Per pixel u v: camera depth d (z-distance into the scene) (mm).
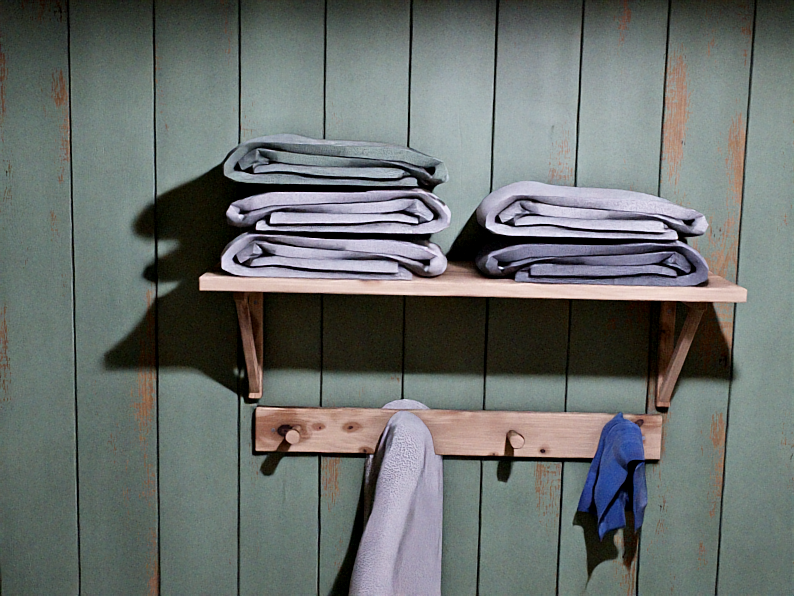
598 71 1860
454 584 1993
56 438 1954
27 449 1957
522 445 1849
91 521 1976
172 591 1995
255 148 1668
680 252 1655
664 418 1948
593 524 1976
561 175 1886
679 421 1949
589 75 1861
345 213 1662
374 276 1653
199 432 1952
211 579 1991
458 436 1934
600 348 1929
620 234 1644
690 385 1938
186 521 1976
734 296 1643
